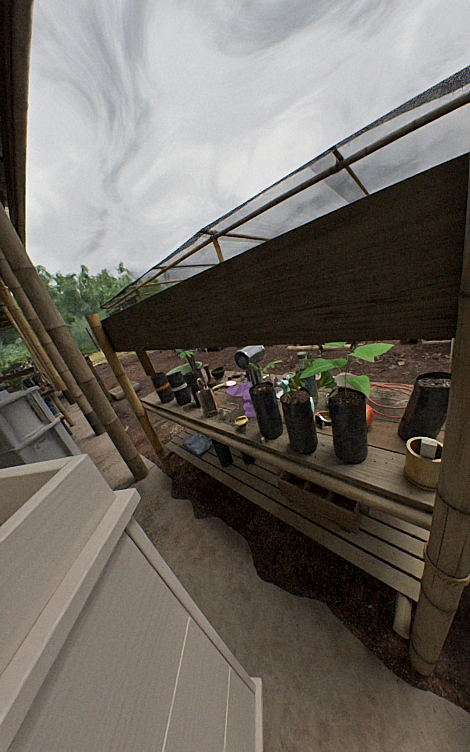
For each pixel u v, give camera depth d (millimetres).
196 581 867
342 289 315
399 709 485
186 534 1068
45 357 3577
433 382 474
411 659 539
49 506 176
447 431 269
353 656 585
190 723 258
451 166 199
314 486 895
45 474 214
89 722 155
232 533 1014
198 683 293
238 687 405
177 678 258
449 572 335
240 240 4347
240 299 451
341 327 340
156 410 1222
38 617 150
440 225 222
